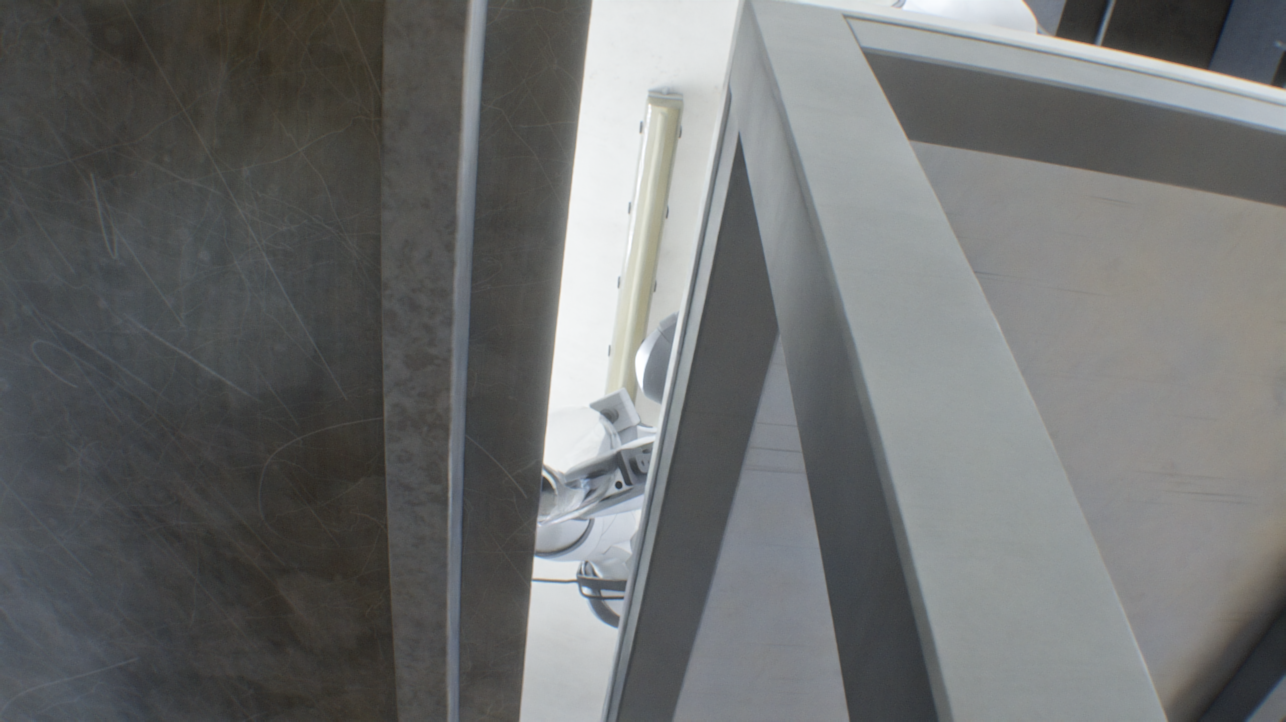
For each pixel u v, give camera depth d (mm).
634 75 2843
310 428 525
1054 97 362
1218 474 522
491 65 413
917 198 258
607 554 1458
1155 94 369
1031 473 178
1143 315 460
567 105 424
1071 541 165
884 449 178
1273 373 482
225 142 430
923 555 159
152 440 530
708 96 2882
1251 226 432
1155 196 424
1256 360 477
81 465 541
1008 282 450
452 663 573
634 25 2758
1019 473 178
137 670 652
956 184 421
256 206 449
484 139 433
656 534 491
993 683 140
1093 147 373
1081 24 2052
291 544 576
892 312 214
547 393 512
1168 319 462
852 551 184
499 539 573
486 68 414
